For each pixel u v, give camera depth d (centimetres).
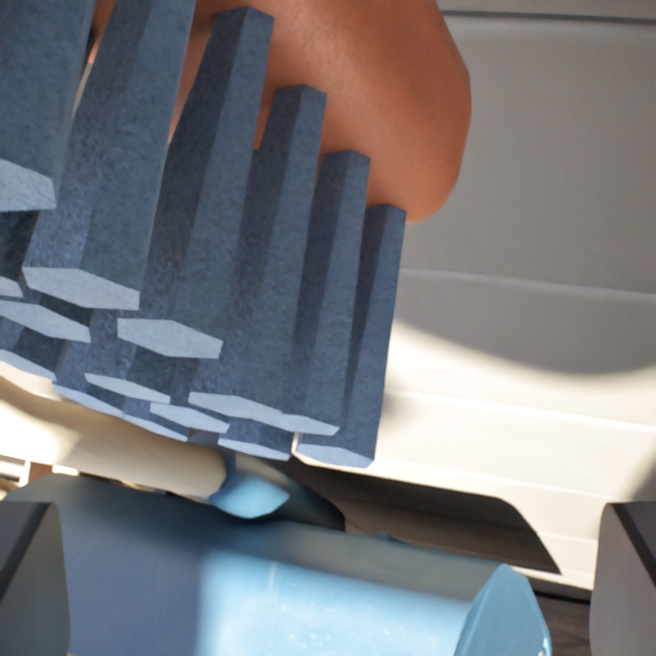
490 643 70.3
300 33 14.5
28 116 9.4
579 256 36.5
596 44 25.4
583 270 37.5
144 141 11.4
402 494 81.8
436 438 63.8
